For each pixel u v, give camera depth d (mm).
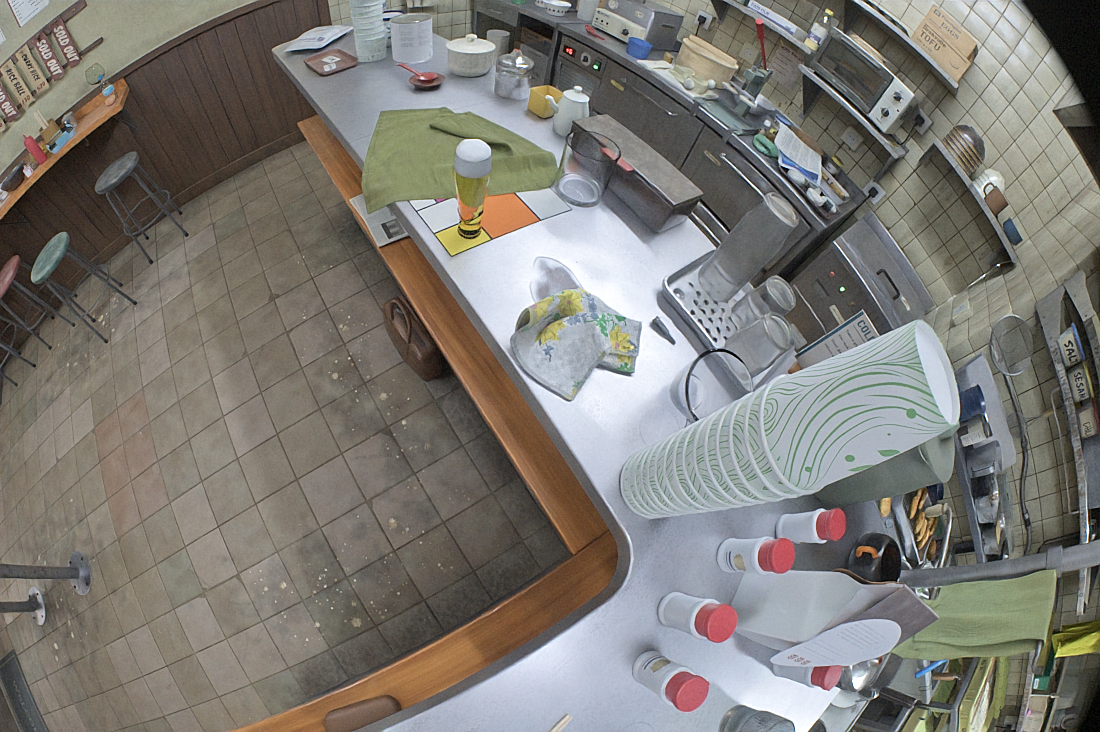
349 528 1274
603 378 444
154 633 1055
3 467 1135
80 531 1132
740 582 375
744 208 1140
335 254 1620
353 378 1442
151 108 1087
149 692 957
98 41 552
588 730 320
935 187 577
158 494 1240
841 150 898
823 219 867
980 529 430
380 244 859
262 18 1046
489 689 333
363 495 1315
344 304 1540
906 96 390
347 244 1641
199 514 1236
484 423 1418
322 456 1345
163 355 1426
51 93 562
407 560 1255
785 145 927
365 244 1644
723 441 231
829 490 381
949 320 654
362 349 1481
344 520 1281
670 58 1097
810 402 156
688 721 320
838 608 229
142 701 933
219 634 1101
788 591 292
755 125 1026
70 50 465
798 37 656
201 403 1372
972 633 139
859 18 397
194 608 1119
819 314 1074
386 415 1406
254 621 1137
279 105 1592
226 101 1362
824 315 1054
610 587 394
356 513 1292
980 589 167
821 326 1084
